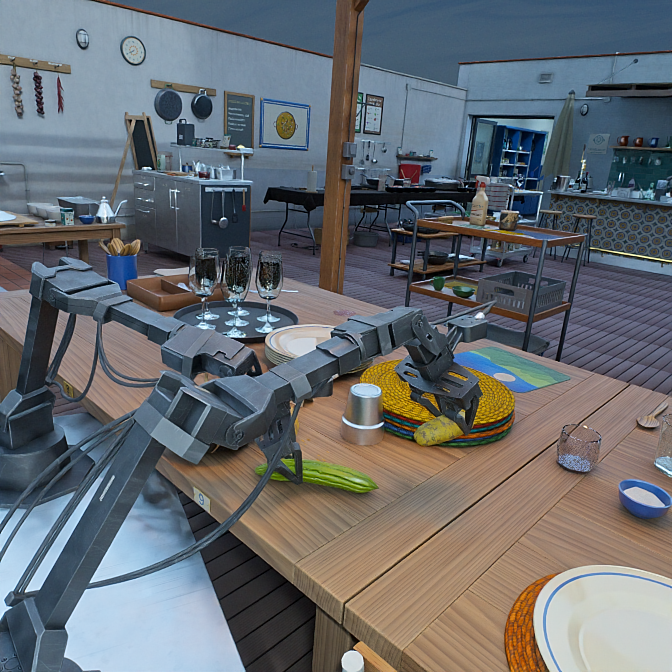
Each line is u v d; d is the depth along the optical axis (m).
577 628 0.611
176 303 1.688
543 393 1.278
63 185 6.237
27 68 5.687
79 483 1.021
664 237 7.223
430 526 0.788
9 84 5.612
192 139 5.911
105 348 1.351
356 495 0.847
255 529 0.755
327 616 0.746
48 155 6.045
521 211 13.562
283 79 7.993
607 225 7.680
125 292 1.844
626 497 0.837
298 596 1.619
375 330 0.710
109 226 3.253
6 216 3.011
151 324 0.800
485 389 1.148
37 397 0.989
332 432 1.030
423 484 0.888
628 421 1.167
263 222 8.426
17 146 5.809
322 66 8.443
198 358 0.792
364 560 0.713
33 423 1.010
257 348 1.427
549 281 3.009
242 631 1.489
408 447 0.998
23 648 0.512
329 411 1.112
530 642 0.599
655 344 4.273
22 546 0.870
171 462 0.897
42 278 0.828
